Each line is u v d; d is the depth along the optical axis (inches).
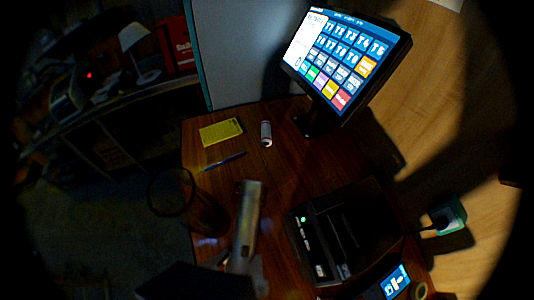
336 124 11.17
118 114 45.56
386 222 7.95
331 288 8.83
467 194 5.34
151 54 36.48
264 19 13.87
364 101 9.43
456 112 5.91
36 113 19.29
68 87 18.50
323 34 11.51
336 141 18.56
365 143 16.52
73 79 19.19
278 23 14.66
